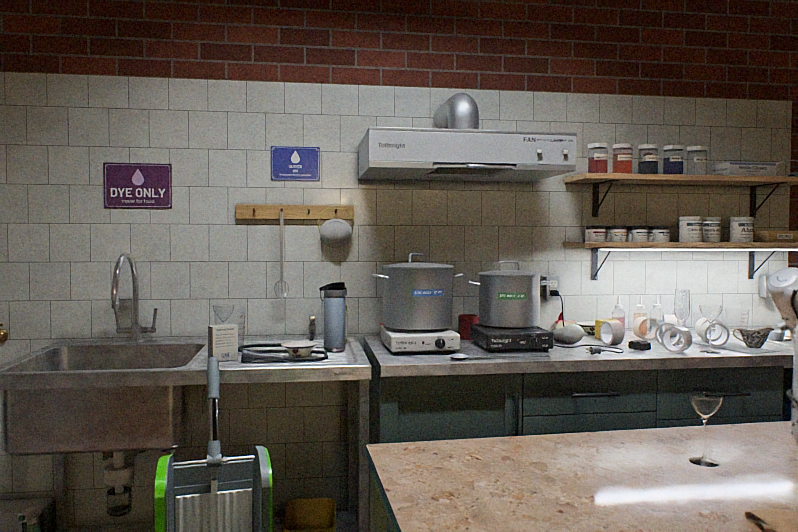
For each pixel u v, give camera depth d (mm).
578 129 2787
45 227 2493
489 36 2716
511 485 1445
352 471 2654
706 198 2884
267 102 2595
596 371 2197
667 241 2652
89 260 2520
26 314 2494
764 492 1409
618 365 2186
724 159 2890
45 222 2492
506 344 2288
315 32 2613
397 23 2659
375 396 2229
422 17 2673
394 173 2421
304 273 2641
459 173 2498
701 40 2853
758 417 2291
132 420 2000
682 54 2843
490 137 2268
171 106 2543
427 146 2237
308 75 2615
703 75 2861
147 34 2521
